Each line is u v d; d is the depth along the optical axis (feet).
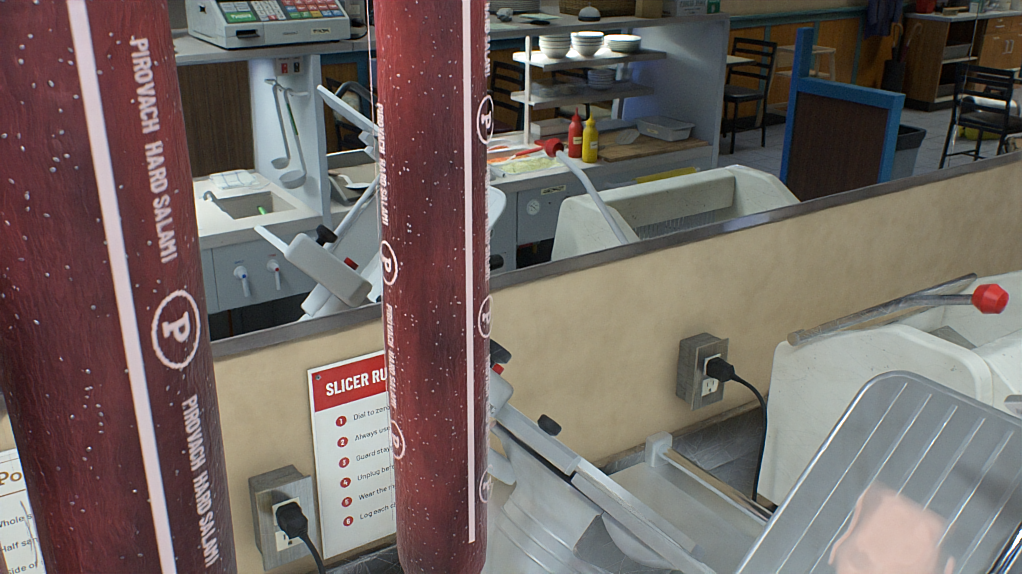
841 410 4.484
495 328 4.257
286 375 3.727
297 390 3.778
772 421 4.886
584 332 4.584
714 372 4.907
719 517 4.321
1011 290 5.158
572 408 4.711
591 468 4.217
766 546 3.539
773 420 4.879
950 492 3.238
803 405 4.682
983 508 3.147
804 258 5.388
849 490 3.458
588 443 4.863
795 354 4.657
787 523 3.536
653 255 4.680
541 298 4.354
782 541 3.511
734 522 4.296
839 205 5.411
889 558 3.242
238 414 3.663
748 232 5.034
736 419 5.402
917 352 4.063
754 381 5.503
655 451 4.683
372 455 4.075
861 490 3.428
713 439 5.340
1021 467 3.140
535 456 3.545
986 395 3.886
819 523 3.461
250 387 3.654
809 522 3.483
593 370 4.707
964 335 5.453
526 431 3.320
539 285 4.321
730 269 5.050
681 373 5.046
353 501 4.098
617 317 4.680
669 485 4.558
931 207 5.963
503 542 3.531
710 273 4.968
